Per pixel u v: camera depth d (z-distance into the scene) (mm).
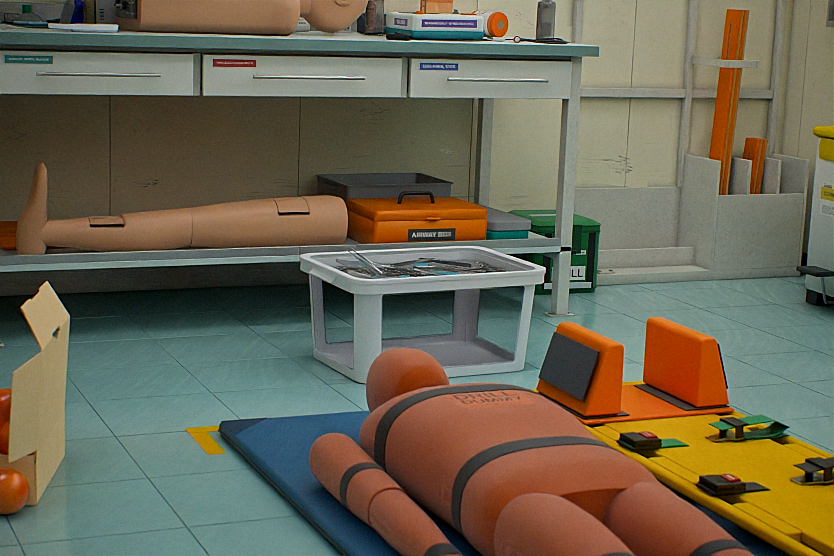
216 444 3292
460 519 2595
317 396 3709
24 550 2649
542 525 2387
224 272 4965
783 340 4521
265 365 3986
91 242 4178
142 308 4608
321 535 2779
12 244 4252
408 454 2774
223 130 4877
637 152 5496
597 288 5203
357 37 4465
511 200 5331
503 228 4728
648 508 2468
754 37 5601
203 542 2721
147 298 4753
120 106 4734
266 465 3072
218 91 4156
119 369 3888
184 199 4869
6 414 3065
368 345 3812
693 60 5465
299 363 4021
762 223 5476
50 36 3925
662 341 3513
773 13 5614
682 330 3450
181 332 4318
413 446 2763
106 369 3883
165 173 4829
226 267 4965
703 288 5280
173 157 4830
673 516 2430
